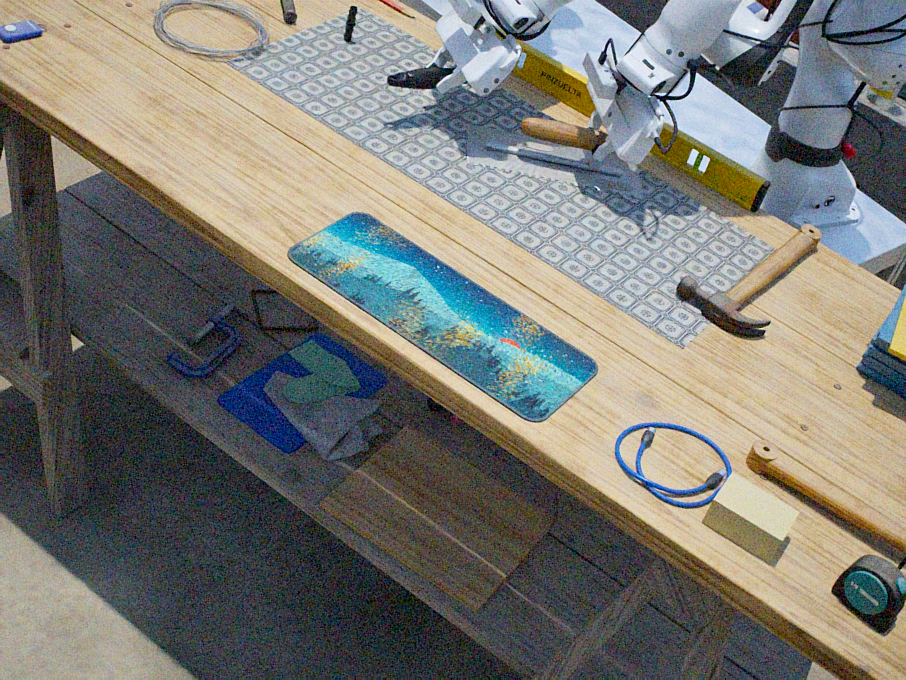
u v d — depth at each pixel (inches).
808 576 60.26
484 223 75.00
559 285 72.36
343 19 89.03
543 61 87.05
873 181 125.28
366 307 66.97
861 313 77.31
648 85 74.59
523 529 84.85
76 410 92.59
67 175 125.68
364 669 92.17
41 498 96.57
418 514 83.73
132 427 103.86
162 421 105.08
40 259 84.41
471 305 69.07
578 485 62.01
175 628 91.02
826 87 84.73
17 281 91.73
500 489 87.02
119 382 107.14
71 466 94.32
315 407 88.87
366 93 82.55
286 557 97.91
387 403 91.28
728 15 74.09
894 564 62.16
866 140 123.93
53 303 86.85
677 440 65.15
